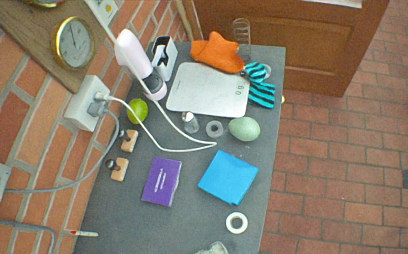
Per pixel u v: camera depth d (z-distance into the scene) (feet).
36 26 1.264
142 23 2.511
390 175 4.059
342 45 3.663
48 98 1.522
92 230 1.927
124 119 2.336
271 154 1.911
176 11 3.294
